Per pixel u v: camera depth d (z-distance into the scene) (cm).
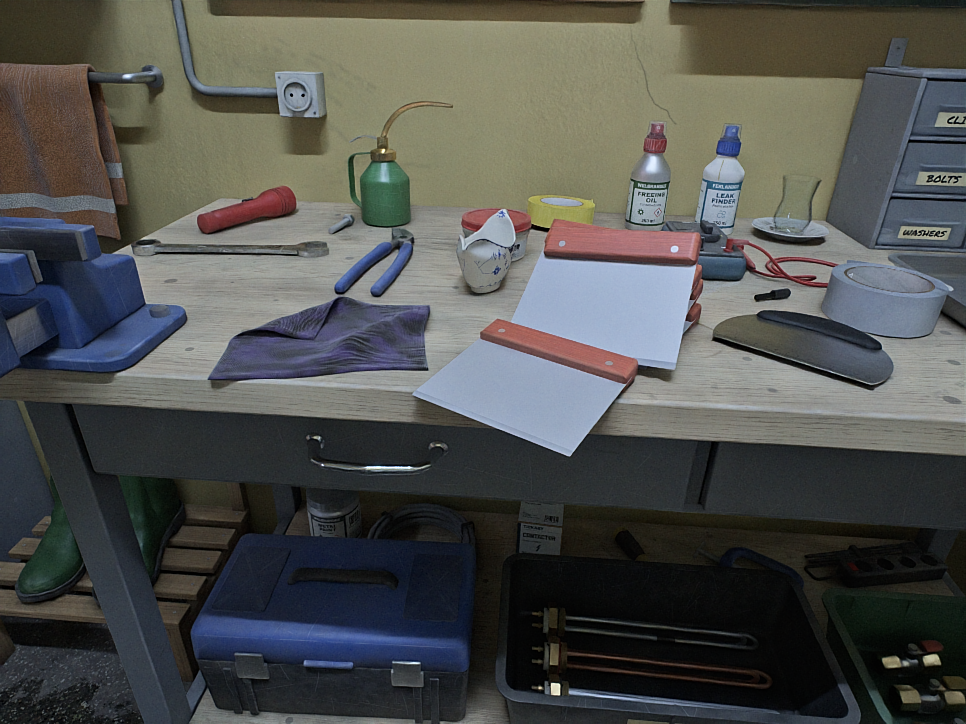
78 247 50.9
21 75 99.7
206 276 77.8
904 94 86.2
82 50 105.0
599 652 102.3
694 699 98.8
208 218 92.6
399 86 103.8
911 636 106.4
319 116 102.8
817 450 60.3
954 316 69.0
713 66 98.9
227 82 105.6
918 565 121.0
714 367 58.7
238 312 68.1
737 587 107.9
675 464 62.4
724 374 57.5
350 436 63.9
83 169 106.2
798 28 95.6
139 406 57.3
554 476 64.2
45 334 54.3
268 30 101.5
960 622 104.7
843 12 94.2
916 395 54.7
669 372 57.6
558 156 107.0
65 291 54.1
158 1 100.7
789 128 102.2
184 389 56.0
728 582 107.6
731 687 100.7
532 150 106.8
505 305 71.2
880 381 55.3
